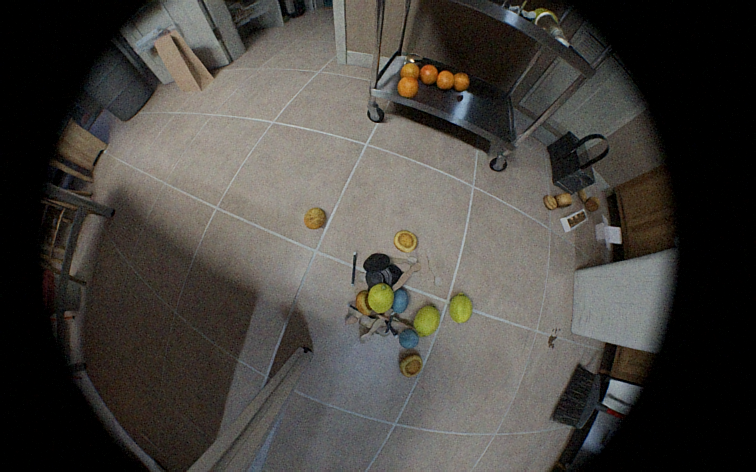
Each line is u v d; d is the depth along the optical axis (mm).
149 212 589
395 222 583
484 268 551
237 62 850
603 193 659
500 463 358
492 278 544
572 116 478
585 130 476
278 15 895
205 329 491
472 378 468
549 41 161
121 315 471
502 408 432
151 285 515
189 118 720
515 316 512
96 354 391
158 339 467
